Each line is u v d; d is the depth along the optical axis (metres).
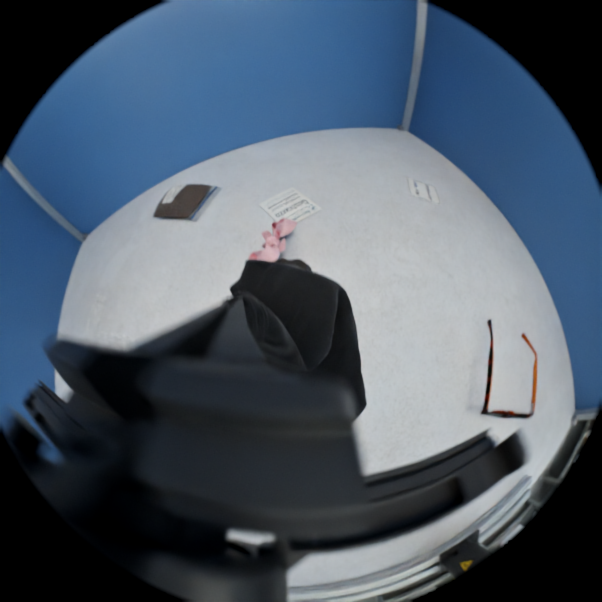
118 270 0.300
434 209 0.275
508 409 0.130
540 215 0.155
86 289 0.301
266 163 0.370
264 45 0.173
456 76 0.140
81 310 0.277
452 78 0.155
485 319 0.190
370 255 0.247
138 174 0.365
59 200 0.241
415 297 0.217
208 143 0.386
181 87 0.213
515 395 0.135
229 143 0.410
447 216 0.267
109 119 0.179
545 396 0.108
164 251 0.295
